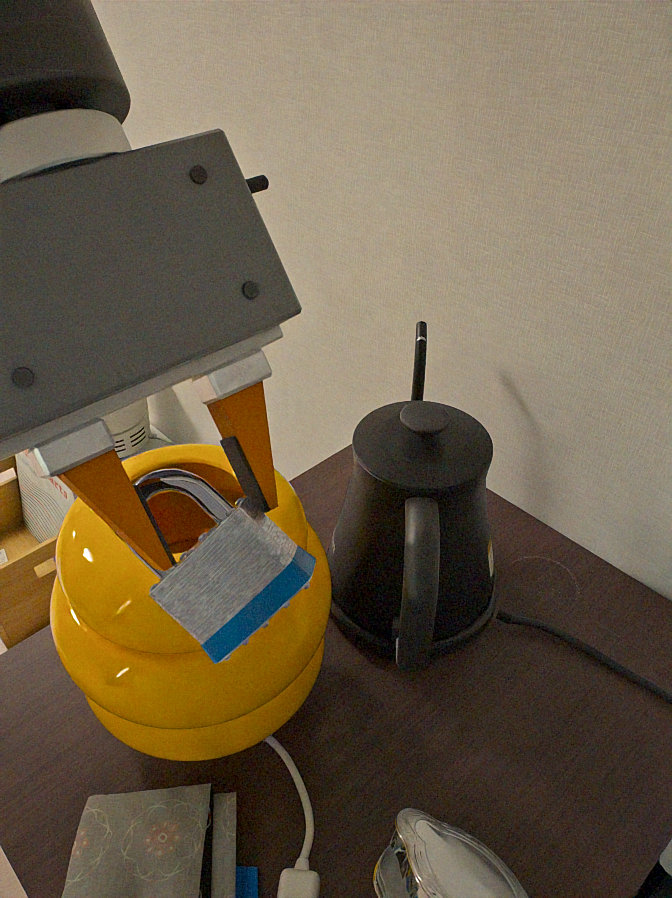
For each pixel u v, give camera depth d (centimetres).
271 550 25.7
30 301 21.4
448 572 50.5
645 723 50.3
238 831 44.6
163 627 36.8
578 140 47.9
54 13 21.6
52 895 41.8
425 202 60.0
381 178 62.5
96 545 38.7
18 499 183.5
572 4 44.3
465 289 61.0
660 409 52.2
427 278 63.7
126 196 23.1
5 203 21.3
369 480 47.9
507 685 52.7
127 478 24.6
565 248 52.2
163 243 23.6
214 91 74.4
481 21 49.2
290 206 73.5
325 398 84.5
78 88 22.6
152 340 23.2
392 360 72.3
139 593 36.8
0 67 20.6
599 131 46.5
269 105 69.0
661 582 59.3
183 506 53.0
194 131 80.2
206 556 25.7
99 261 22.5
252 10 65.1
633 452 55.6
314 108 64.7
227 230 24.7
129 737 43.2
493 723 50.3
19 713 50.8
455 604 52.2
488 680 53.0
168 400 120.2
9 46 20.7
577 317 54.0
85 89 22.9
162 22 75.7
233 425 26.6
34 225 21.7
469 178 55.7
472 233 57.8
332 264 72.6
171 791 45.6
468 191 56.3
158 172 23.7
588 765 48.0
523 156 51.4
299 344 83.5
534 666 53.9
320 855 43.6
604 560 62.2
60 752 48.6
